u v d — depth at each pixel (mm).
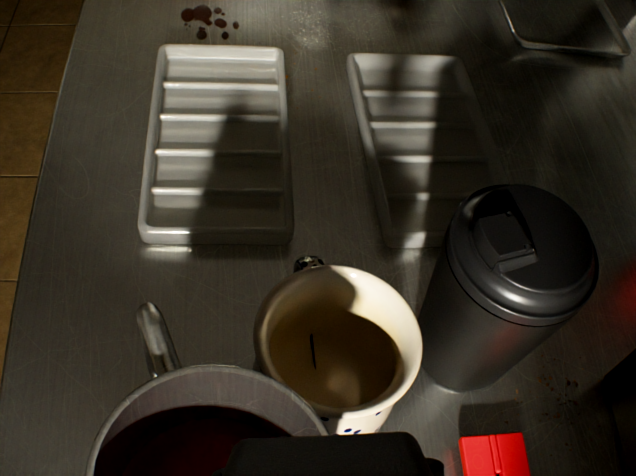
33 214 472
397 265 487
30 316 426
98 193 489
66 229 468
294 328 421
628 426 415
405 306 367
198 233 481
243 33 613
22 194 1555
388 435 110
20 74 1784
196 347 431
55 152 506
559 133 591
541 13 692
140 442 316
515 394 439
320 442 108
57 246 459
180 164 515
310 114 562
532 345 365
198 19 616
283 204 505
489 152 565
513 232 332
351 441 108
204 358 427
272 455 102
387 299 373
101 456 262
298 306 387
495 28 670
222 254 473
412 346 356
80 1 1994
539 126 593
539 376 449
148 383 274
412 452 101
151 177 504
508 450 400
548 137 586
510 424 426
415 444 106
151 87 558
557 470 411
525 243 329
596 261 356
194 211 491
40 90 1757
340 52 614
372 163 540
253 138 539
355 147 547
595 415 437
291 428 309
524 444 404
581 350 465
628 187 565
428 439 414
